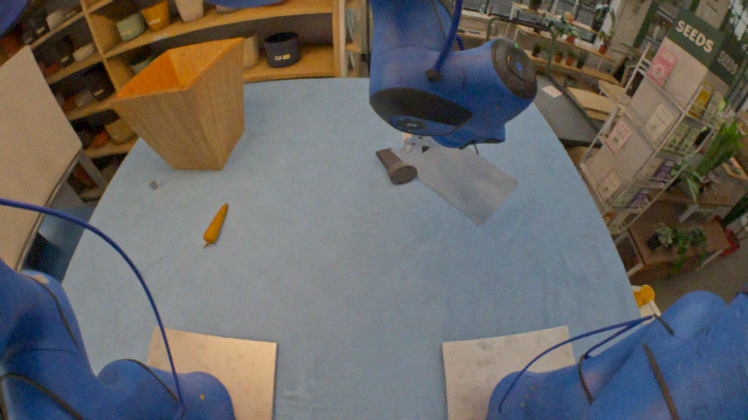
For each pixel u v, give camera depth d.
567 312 0.552
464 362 0.480
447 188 0.743
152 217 0.636
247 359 0.457
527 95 0.242
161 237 0.603
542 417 0.293
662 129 0.621
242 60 0.680
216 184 0.714
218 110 0.634
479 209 0.709
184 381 0.325
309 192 0.712
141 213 0.641
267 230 0.639
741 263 1.622
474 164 0.807
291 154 0.791
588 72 2.591
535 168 0.824
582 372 0.264
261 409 0.407
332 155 0.795
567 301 0.568
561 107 1.458
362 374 0.473
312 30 1.266
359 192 0.720
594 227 0.702
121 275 0.528
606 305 0.560
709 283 1.488
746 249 1.751
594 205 0.753
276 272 0.580
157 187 0.698
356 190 0.723
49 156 0.771
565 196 0.764
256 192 0.704
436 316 0.546
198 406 0.317
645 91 0.668
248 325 0.508
